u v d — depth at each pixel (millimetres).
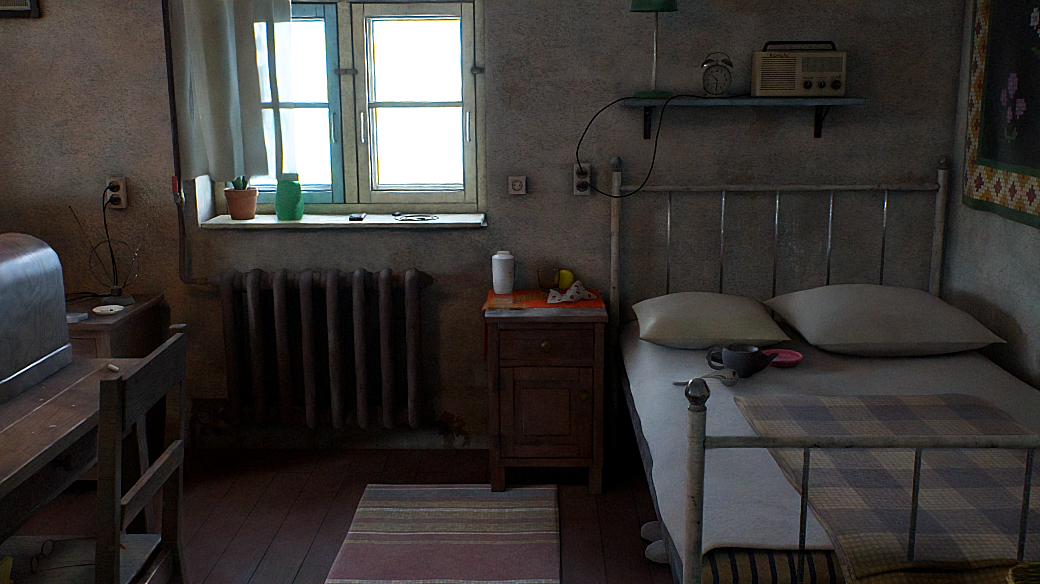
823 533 1925
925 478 2126
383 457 3784
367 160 3851
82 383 2116
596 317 3291
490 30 3551
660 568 2914
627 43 3552
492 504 3350
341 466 3699
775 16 3523
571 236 3694
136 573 1961
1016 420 2499
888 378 2898
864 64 3550
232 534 3152
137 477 2257
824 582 1845
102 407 1664
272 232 3714
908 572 1785
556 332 3320
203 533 3160
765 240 3683
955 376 2913
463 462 3729
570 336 3321
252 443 3882
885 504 1999
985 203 3297
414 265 3729
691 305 3226
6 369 2000
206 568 2934
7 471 1641
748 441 1740
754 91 3466
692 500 1759
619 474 3606
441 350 3792
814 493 2046
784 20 3525
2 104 3637
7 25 3581
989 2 3267
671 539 2149
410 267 3731
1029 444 1730
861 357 3116
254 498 3422
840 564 1833
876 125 3592
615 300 3672
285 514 3294
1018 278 3120
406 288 3571
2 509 1695
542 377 3352
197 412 3861
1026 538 1857
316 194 3882
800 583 1797
